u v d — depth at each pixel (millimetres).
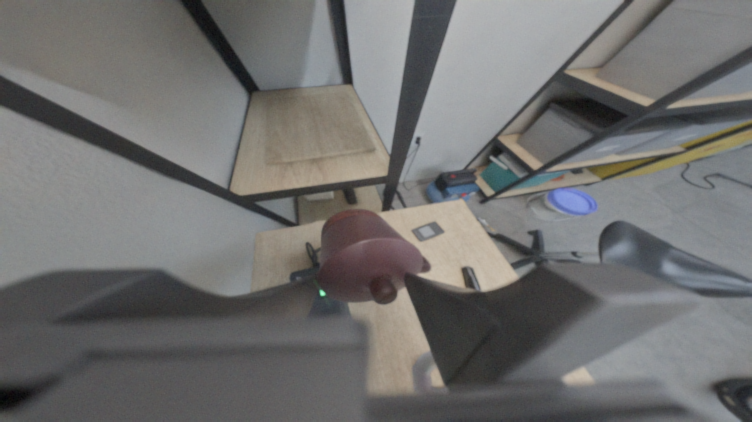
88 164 176
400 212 442
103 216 176
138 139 226
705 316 1014
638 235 684
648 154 1058
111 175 190
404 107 205
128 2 266
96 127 162
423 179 1636
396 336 298
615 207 1455
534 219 1388
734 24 457
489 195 1387
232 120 452
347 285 115
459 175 1178
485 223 1339
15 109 138
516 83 801
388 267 117
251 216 415
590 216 1404
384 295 98
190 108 326
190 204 271
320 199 740
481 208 1448
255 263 369
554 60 726
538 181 1310
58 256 144
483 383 50
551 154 945
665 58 562
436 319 77
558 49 684
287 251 384
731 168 1725
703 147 1123
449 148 1222
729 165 1749
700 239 1291
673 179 1639
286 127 456
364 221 149
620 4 570
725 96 623
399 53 594
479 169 1557
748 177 1654
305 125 461
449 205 455
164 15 329
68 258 148
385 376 270
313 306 277
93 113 190
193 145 309
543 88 832
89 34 207
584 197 1228
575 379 268
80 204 163
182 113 305
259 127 475
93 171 178
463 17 532
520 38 620
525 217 1398
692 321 1000
